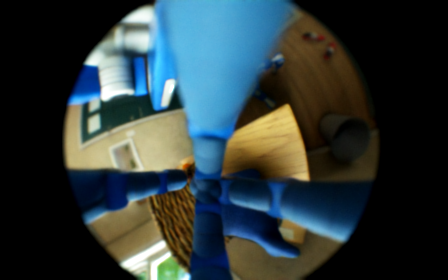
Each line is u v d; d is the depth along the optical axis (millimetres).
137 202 570
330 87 231
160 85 135
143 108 916
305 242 89
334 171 217
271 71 467
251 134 116
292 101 495
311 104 395
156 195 221
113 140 566
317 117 394
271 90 574
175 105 1283
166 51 70
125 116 721
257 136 110
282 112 75
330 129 240
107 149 490
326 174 252
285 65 391
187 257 79
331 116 266
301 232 91
